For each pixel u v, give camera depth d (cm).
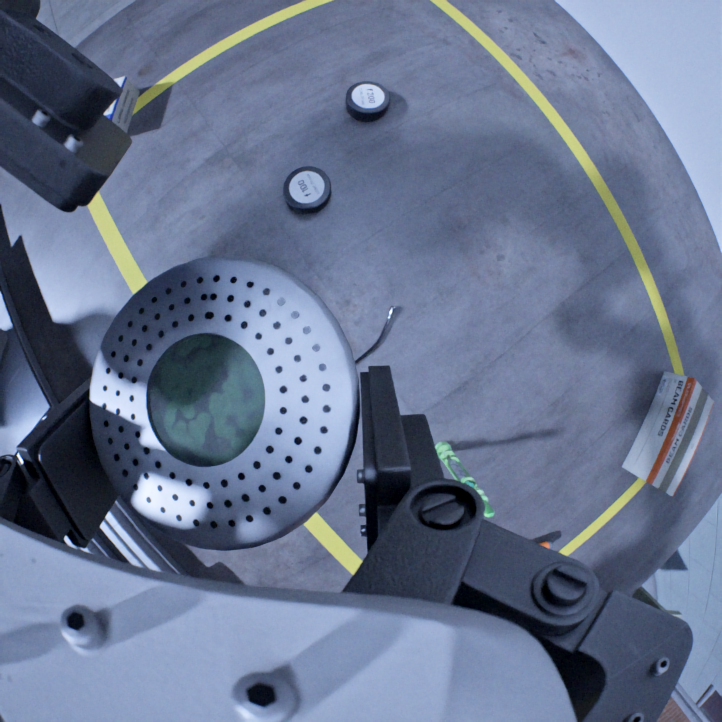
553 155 38.4
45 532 5.5
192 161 36.8
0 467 5.1
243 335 8.0
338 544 42.9
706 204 38.8
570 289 40.4
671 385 39.9
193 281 8.3
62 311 38.0
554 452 42.8
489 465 42.5
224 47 34.7
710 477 46.2
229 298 8.2
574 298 40.6
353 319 39.8
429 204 38.7
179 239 37.9
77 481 6.9
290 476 7.5
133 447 7.5
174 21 33.2
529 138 38.0
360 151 37.7
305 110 36.7
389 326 40.1
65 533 6.1
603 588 47.1
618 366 41.9
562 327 40.9
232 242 38.3
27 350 36.9
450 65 36.4
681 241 40.3
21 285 37.0
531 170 38.5
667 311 41.5
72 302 37.9
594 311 40.9
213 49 34.6
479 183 38.6
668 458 36.6
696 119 28.9
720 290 41.7
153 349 8.0
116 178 36.4
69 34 105.2
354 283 39.4
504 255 39.7
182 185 37.1
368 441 6.2
